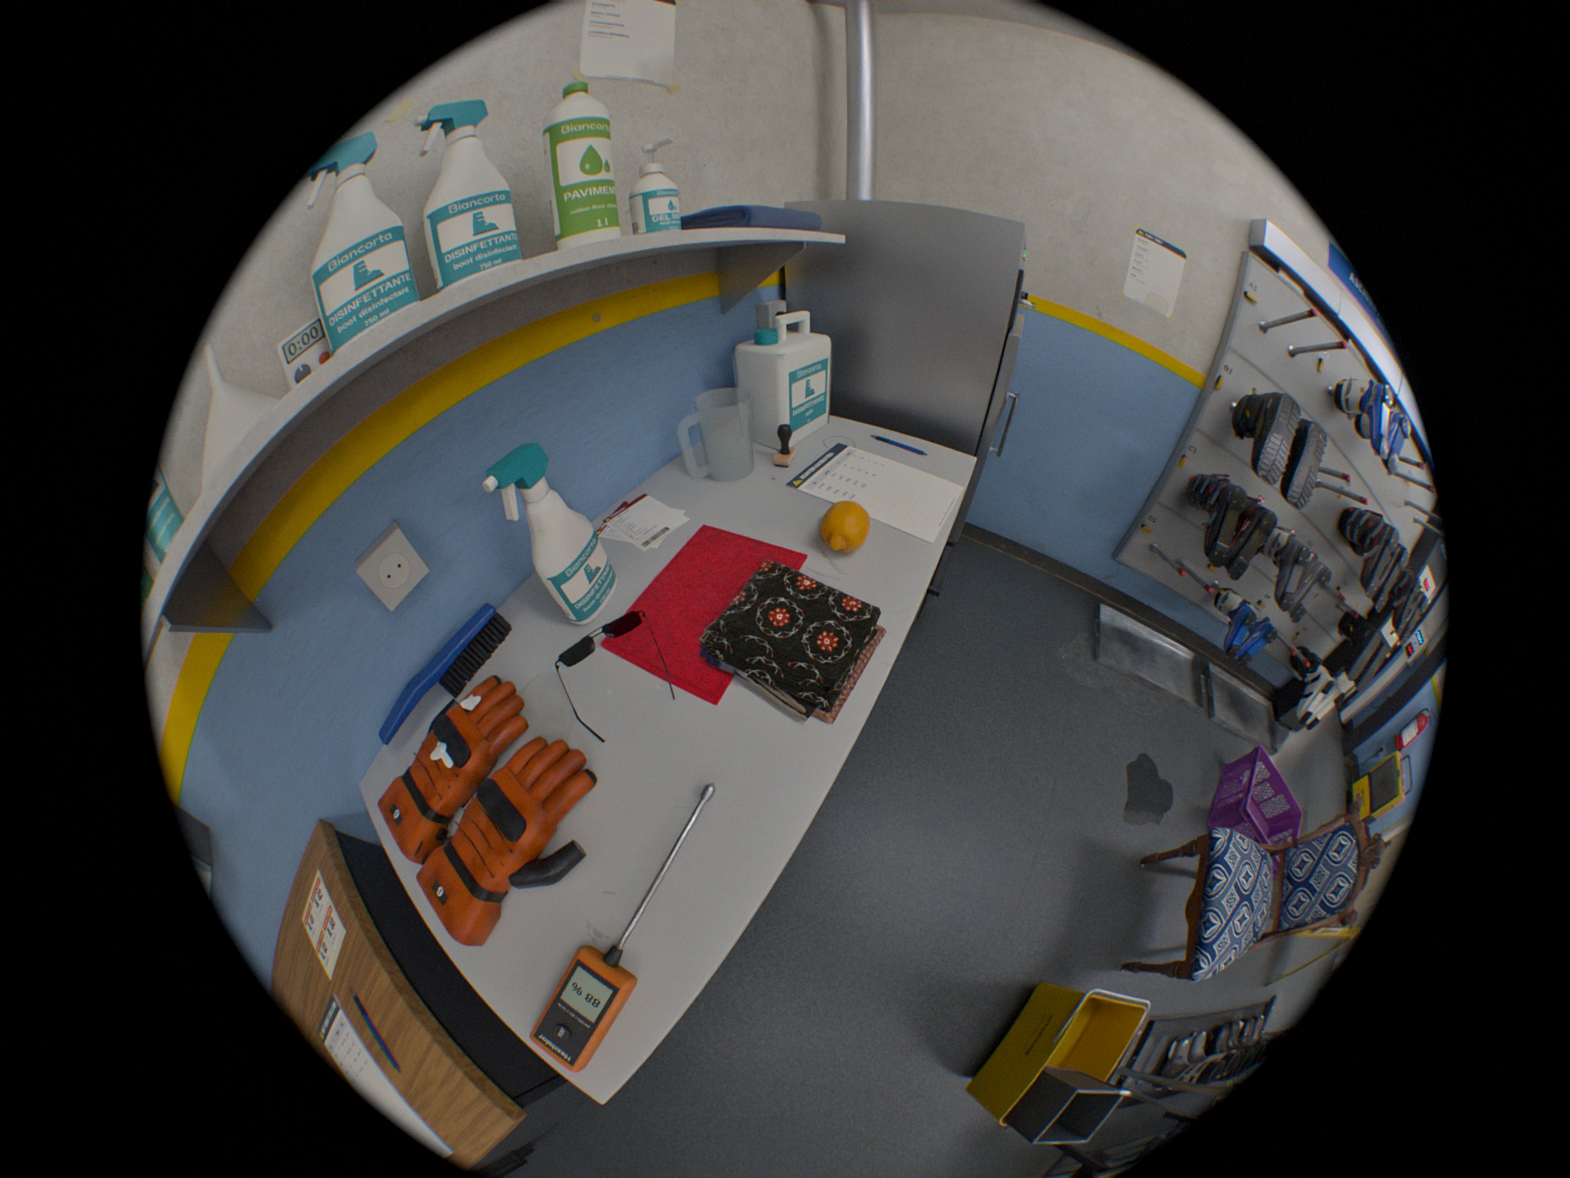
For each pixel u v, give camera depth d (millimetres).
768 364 656
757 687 441
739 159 446
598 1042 177
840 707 434
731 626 464
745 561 584
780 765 398
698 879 320
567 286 391
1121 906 780
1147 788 1042
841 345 848
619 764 394
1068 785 1114
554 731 414
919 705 1359
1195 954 353
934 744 1262
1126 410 1036
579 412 540
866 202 531
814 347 687
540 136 165
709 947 275
